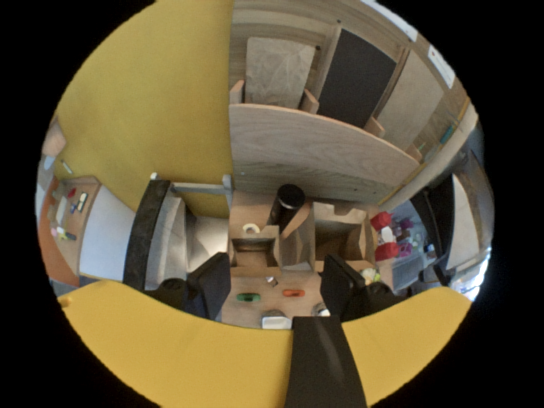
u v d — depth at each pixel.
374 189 0.462
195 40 0.106
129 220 0.757
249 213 0.468
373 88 0.133
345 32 0.061
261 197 0.503
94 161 0.301
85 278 0.541
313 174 0.415
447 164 0.190
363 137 0.187
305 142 0.214
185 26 0.067
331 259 0.074
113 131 0.228
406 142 0.213
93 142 0.218
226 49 0.139
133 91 0.155
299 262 0.226
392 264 0.599
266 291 0.354
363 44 0.069
